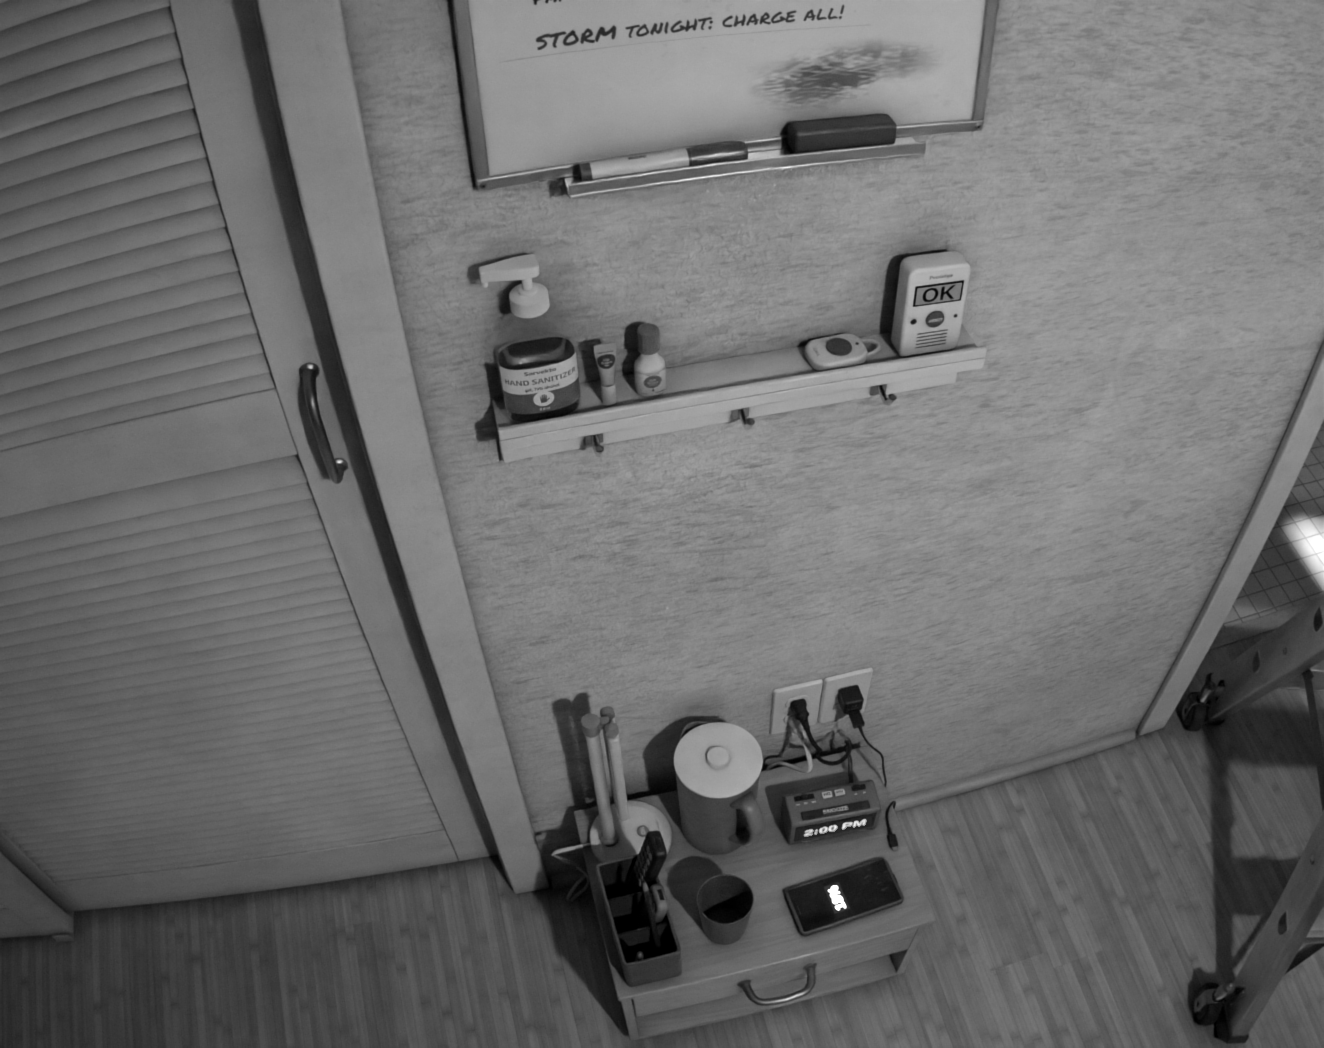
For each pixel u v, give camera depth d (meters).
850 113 0.903
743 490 1.225
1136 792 1.886
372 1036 1.616
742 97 0.871
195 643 1.299
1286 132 1.018
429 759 1.579
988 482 1.317
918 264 1.006
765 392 1.044
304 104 0.776
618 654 1.388
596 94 0.840
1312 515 2.330
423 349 0.990
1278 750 1.919
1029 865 1.804
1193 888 1.743
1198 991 1.586
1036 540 1.430
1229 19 0.903
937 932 1.731
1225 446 1.390
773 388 1.043
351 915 1.767
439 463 1.093
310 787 1.575
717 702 1.521
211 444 1.081
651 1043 1.617
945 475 1.288
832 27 0.839
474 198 0.892
